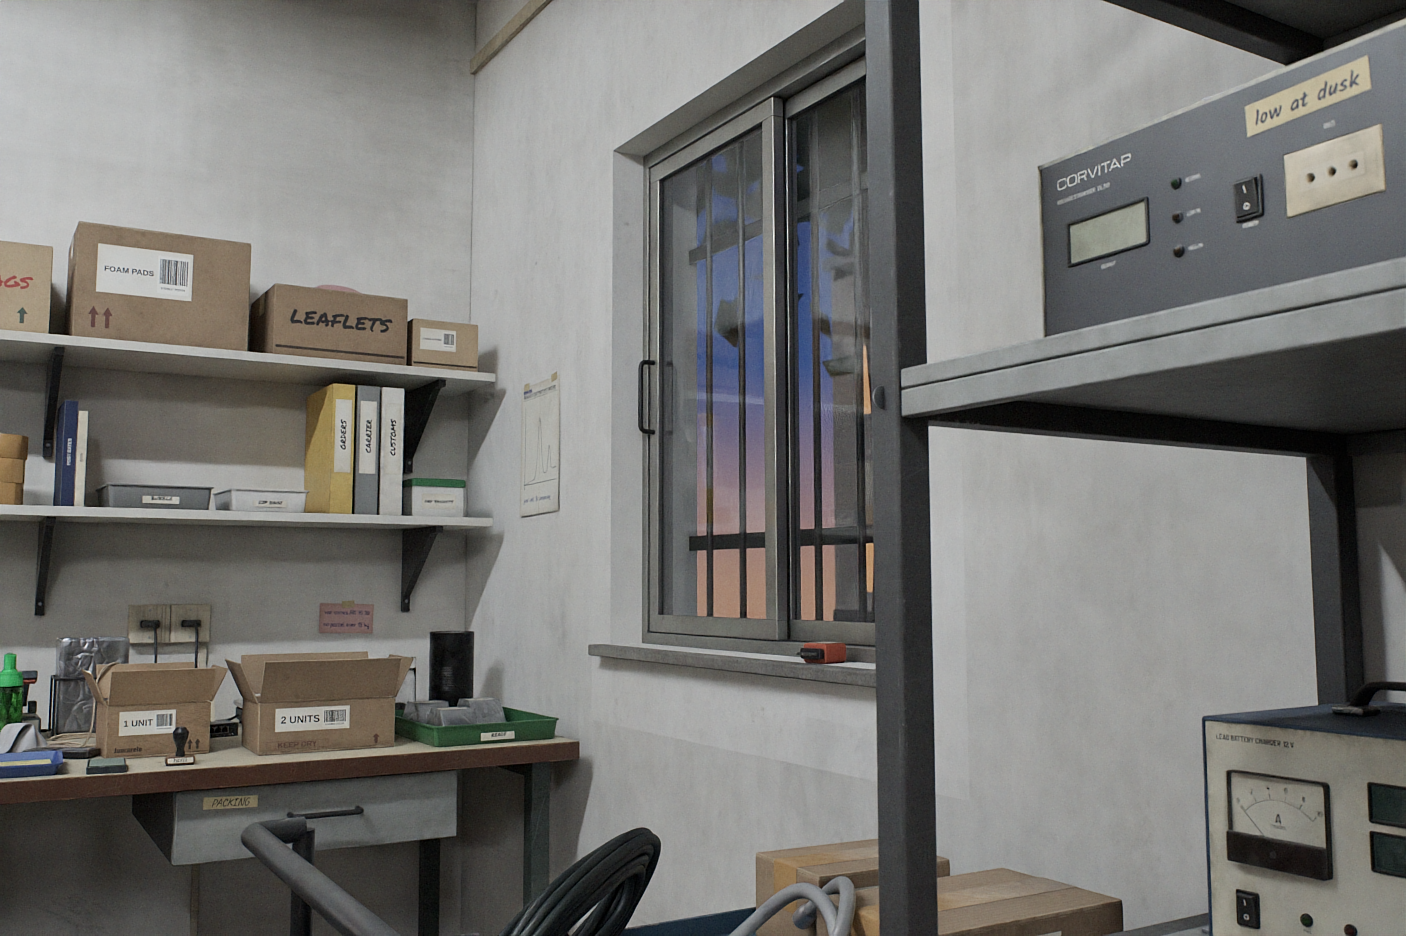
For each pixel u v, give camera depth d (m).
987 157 1.591
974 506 1.580
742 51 2.116
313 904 0.936
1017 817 1.489
